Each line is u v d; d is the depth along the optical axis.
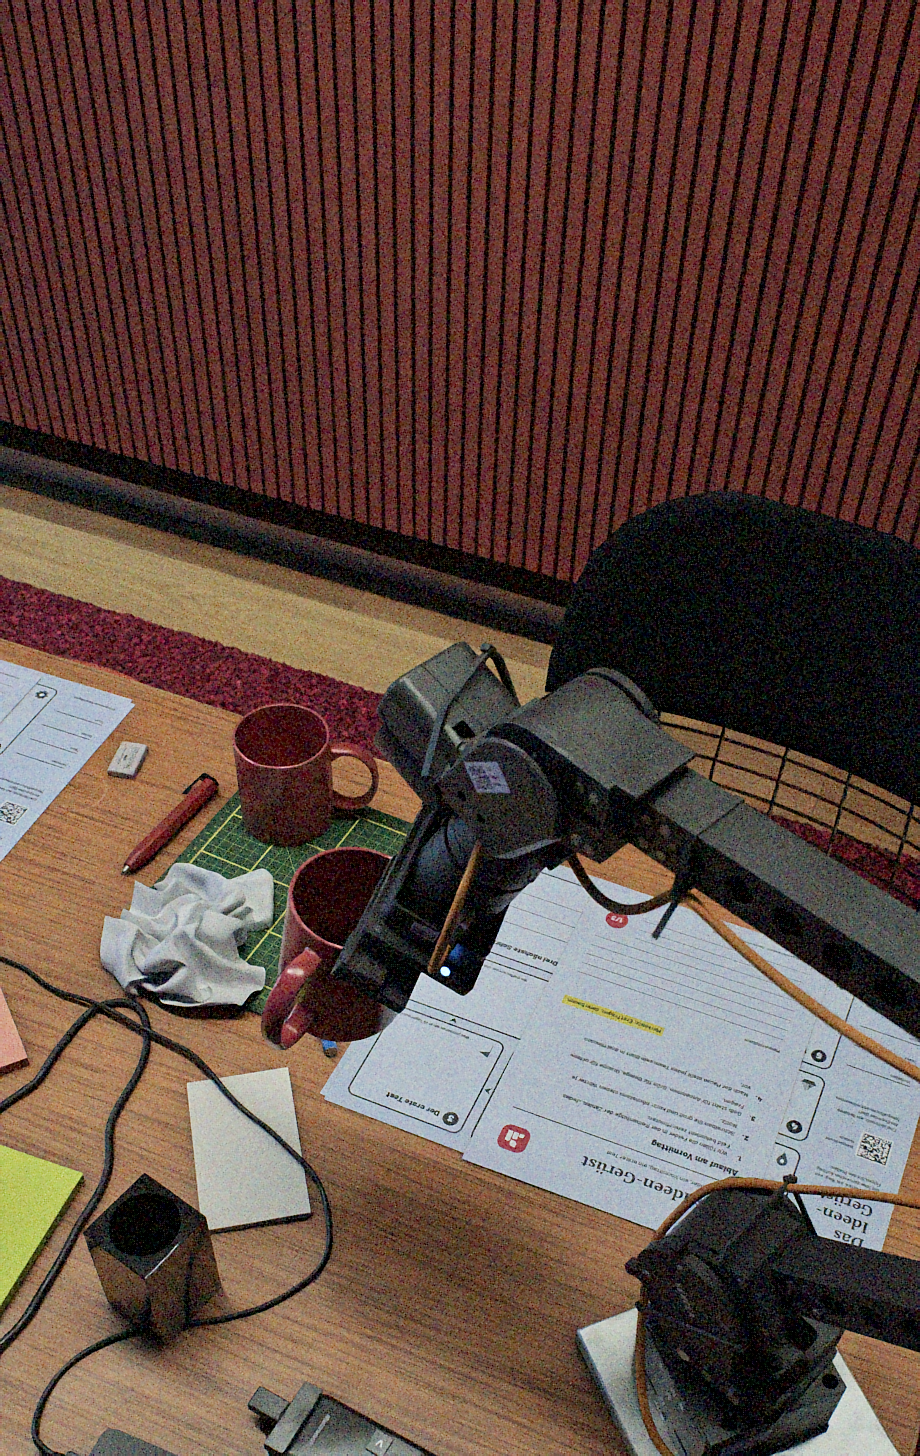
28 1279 1.027
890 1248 1.074
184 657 2.566
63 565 2.743
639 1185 1.096
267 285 2.268
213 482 2.595
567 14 1.829
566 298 2.096
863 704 1.487
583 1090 1.148
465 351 2.227
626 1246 1.065
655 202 1.952
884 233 1.877
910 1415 0.993
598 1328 1.006
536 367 2.200
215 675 2.537
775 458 2.149
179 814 1.302
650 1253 0.861
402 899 0.836
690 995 1.214
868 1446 0.961
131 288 2.368
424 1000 1.199
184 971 1.159
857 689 1.483
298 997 0.910
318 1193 1.081
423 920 0.812
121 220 2.285
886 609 1.428
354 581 2.752
